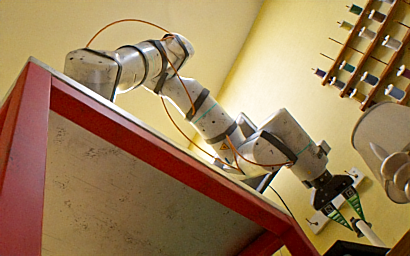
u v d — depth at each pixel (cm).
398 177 37.8
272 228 37.8
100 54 71.4
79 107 30.8
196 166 34.3
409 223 65.8
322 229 91.0
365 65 90.8
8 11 159.7
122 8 157.5
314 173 75.3
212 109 93.3
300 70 119.6
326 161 75.2
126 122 32.9
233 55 165.7
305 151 76.7
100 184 37.7
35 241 14.0
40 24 162.2
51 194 38.6
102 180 37.5
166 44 92.4
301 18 124.5
